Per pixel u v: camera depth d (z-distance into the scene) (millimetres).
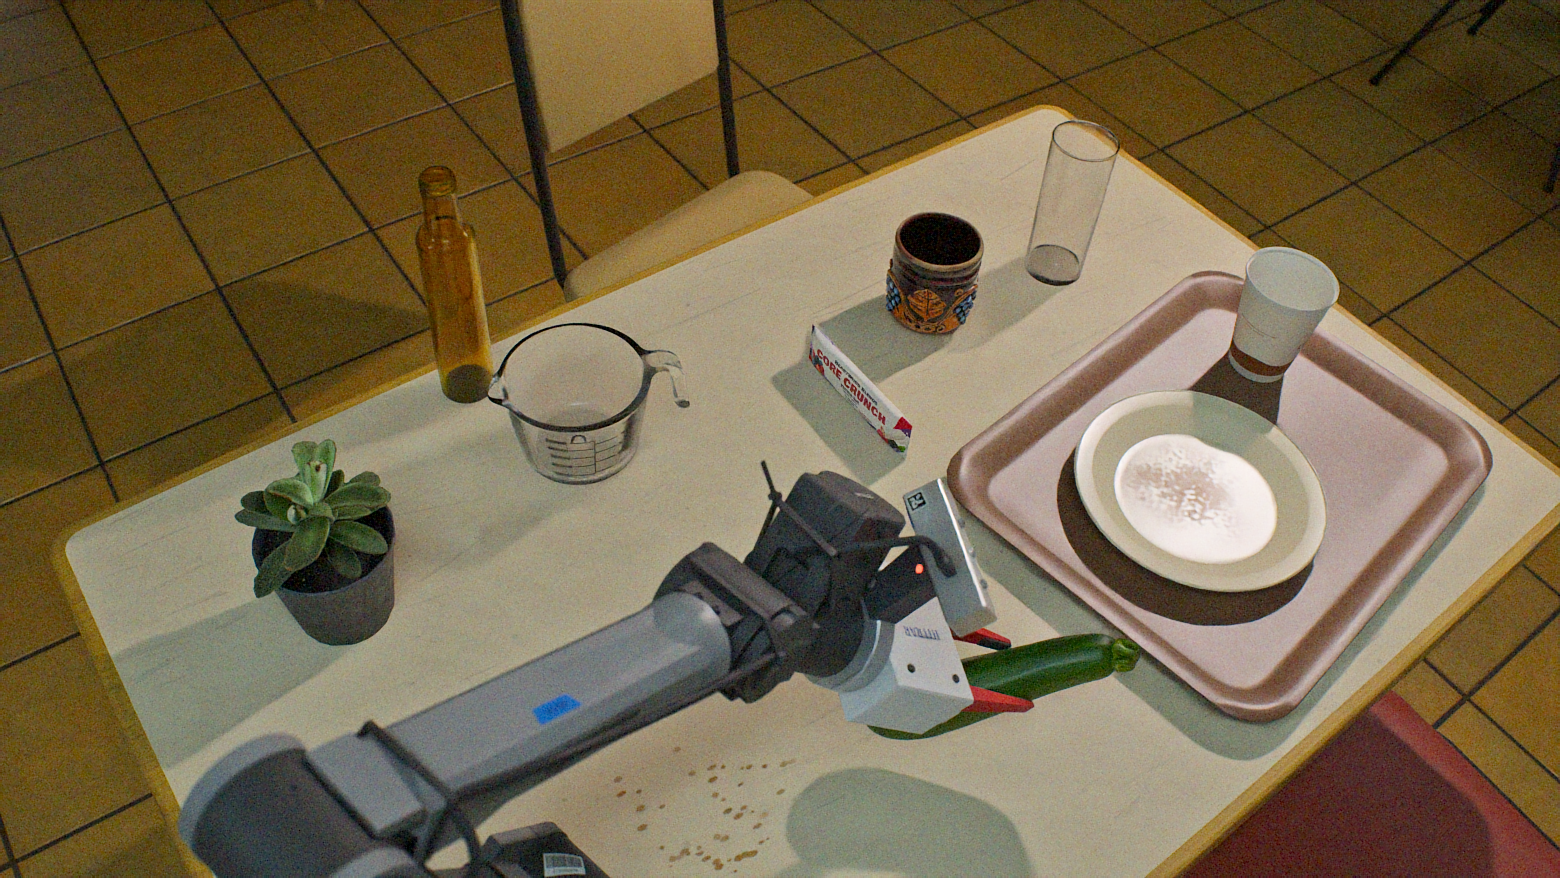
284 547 940
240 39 2946
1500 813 1284
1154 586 1087
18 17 2986
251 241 2459
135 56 2882
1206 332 1309
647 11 1717
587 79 1692
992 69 3014
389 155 2664
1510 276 2616
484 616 1034
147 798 1679
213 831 483
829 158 2734
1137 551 1086
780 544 742
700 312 1290
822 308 1304
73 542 1055
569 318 1274
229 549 1062
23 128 2677
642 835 916
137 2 3045
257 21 3002
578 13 1636
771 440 1180
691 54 1808
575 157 2692
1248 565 1094
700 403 1206
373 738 528
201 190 2561
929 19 3152
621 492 1129
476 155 2678
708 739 972
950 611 738
